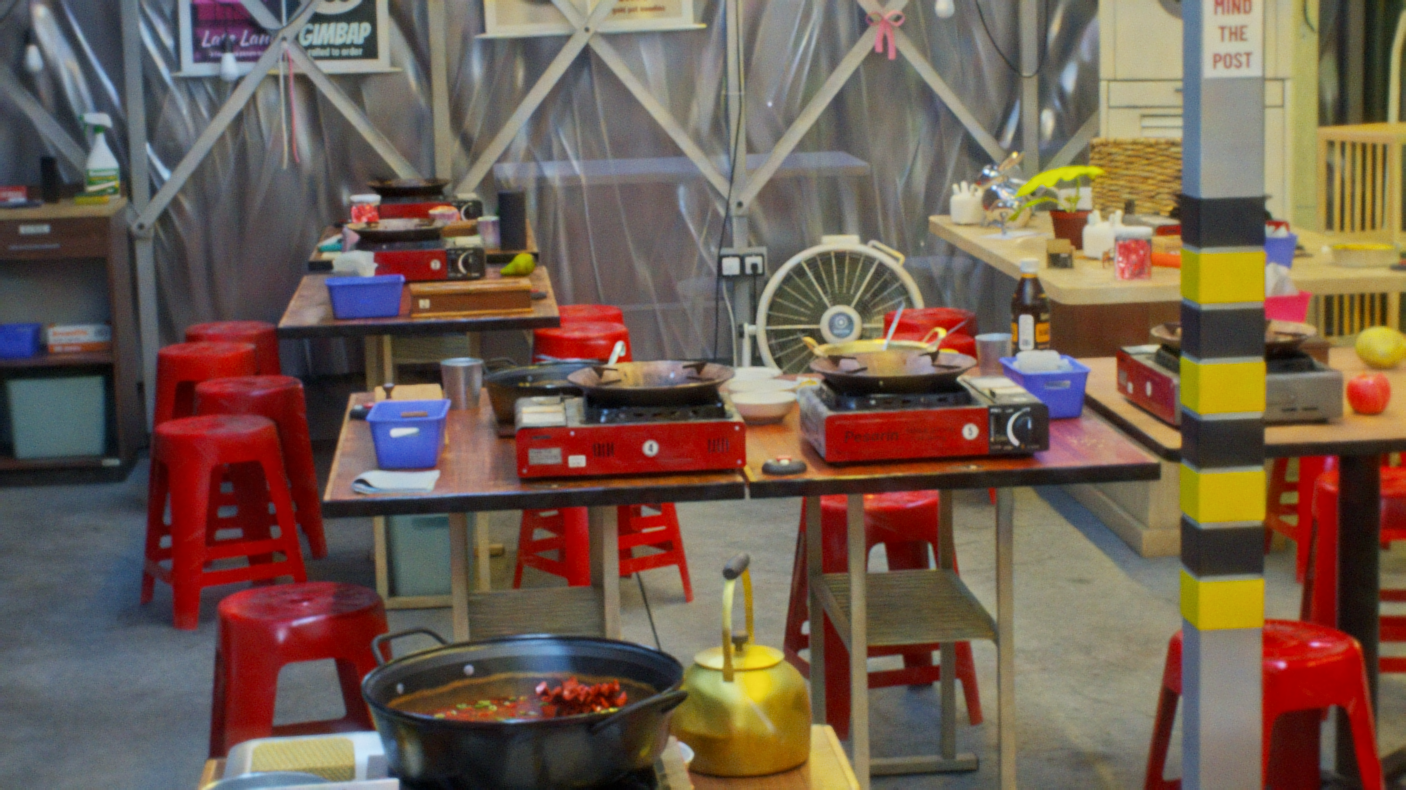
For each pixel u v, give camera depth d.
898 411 4.160
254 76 8.389
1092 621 6.122
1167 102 8.225
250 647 4.459
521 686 2.412
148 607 6.526
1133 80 8.597
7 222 7.954
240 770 2.635
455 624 4.324
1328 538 5.285
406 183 8.418
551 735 2.155
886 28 8.522
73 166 8.751
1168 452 4.164
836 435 4.153
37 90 8.702
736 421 4.118
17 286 8.376
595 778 2.188
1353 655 4.057
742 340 8.682
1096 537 7.002
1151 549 6.750
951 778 4.980
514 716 2.348
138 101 8.385
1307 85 8.247
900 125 10.110
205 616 6.417
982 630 4.501
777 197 10.110
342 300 6.138
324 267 7.454
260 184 8.801
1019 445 4.187
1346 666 4.039
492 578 6.731
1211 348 2.356
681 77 10.006
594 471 4.114
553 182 9.024
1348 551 4.677
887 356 4.415
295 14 8.371
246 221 8.816
